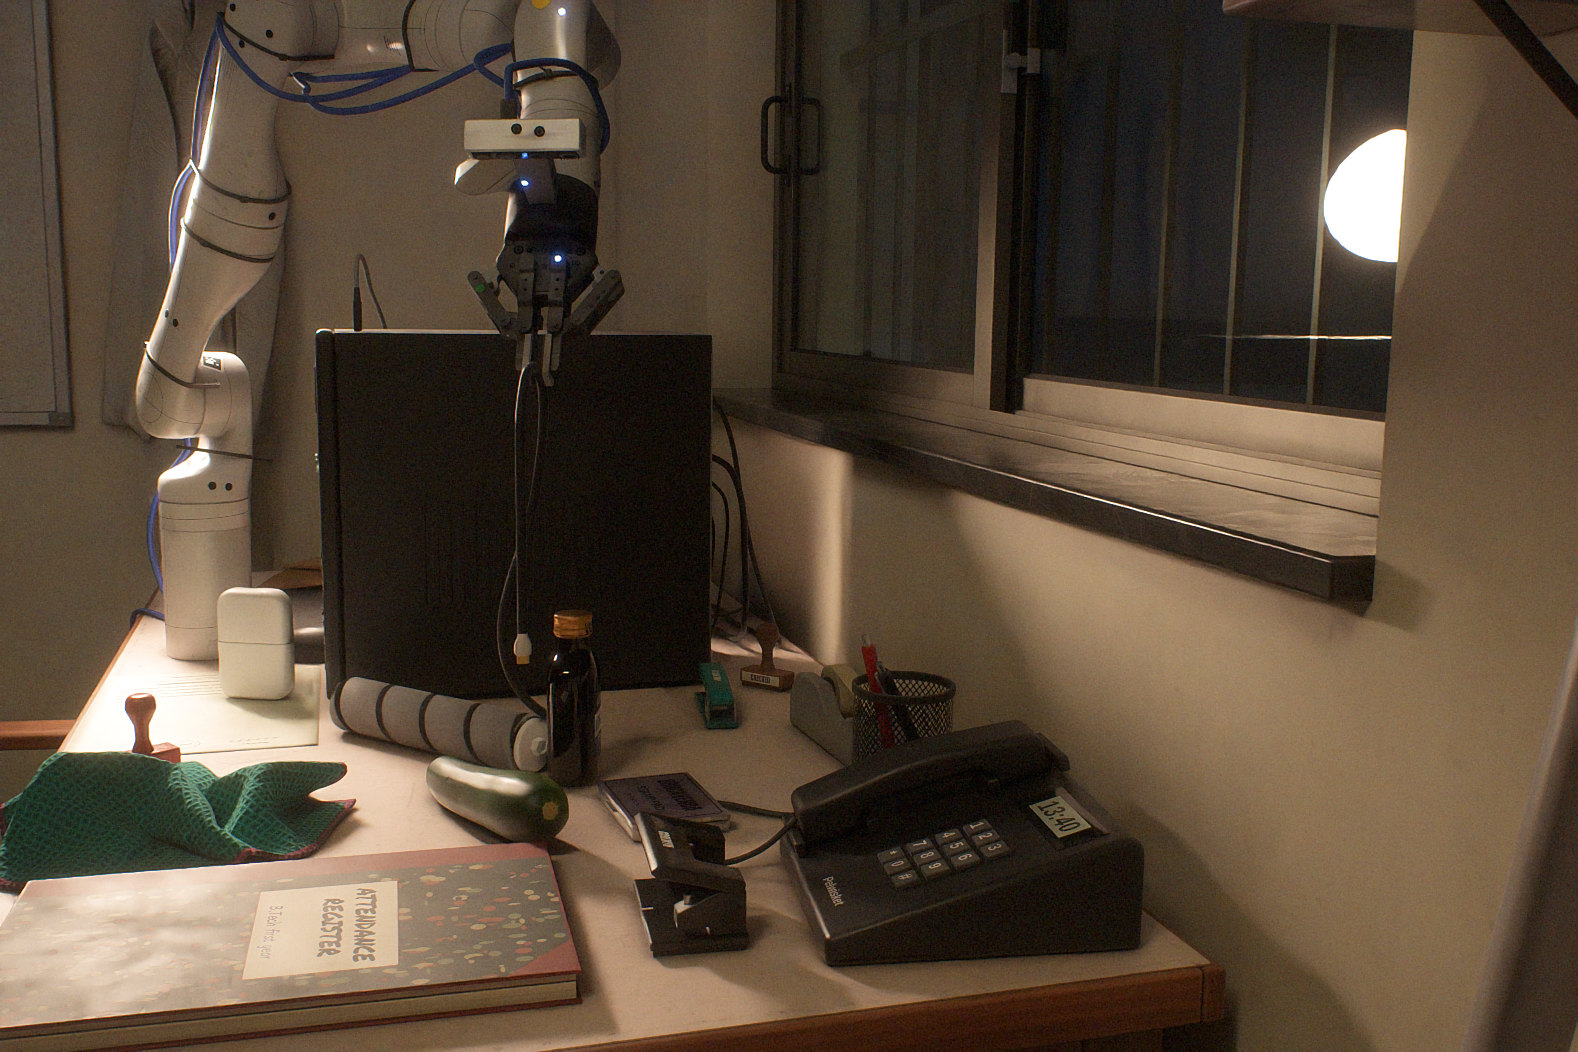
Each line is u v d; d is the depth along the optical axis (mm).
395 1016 820
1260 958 903
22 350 2604
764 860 1062
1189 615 967
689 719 1415
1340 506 973
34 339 2607
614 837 1103
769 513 1908
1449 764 743
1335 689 827
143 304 2599
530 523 1223
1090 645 1097
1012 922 904
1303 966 862
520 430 1129
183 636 1614
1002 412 1465
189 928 888
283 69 1403
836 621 1661
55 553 2680
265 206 1482
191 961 844
